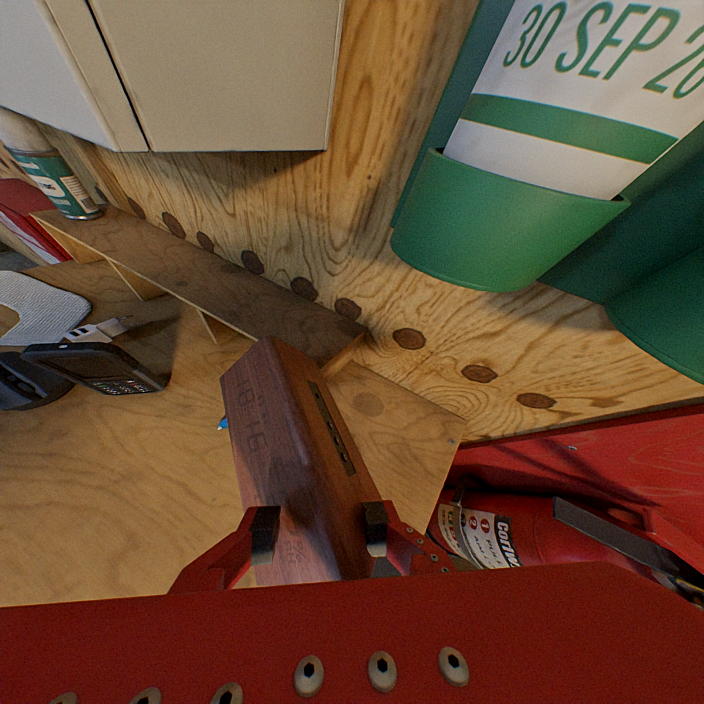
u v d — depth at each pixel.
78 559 0.197
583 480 0.299
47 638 0.055
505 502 0.367
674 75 0.056
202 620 0.059
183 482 0.244
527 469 0.347
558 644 0.055
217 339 0.356
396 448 0.305
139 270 0.309
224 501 0.239
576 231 0.087
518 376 0.245
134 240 0.354
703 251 0.094
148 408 0.288
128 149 0.097
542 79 0.064
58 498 0.220
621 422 0.214
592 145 0.068
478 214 0.086
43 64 0.080
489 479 0.441
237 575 0.090
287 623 0.059
